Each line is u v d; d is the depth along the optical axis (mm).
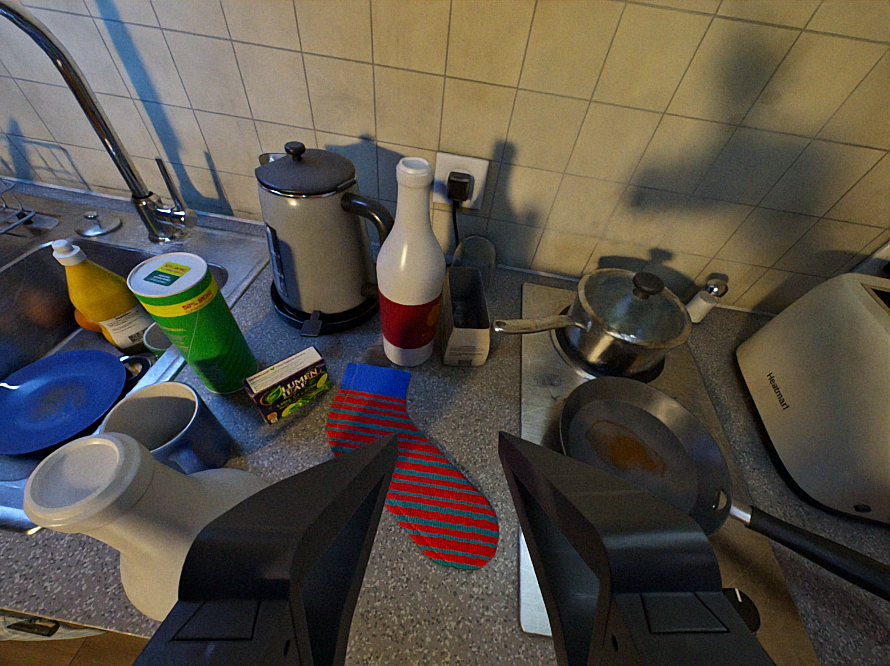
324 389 464
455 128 522
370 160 577
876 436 366
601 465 424
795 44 403
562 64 448
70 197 697
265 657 52
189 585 60
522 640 323
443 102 499
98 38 504
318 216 420
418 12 431
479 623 328
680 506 401
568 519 76
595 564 65
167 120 578
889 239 547
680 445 453
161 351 551
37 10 490
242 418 435
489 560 361
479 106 496
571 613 84
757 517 370
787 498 441
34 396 569
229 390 450
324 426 439
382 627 319
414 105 508
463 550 361
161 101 557
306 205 408
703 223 572
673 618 56
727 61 422
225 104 546
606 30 418
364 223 490
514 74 463
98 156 647
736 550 389
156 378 456
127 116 583
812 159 484
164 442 396
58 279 628
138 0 464
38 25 409
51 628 369
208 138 590
